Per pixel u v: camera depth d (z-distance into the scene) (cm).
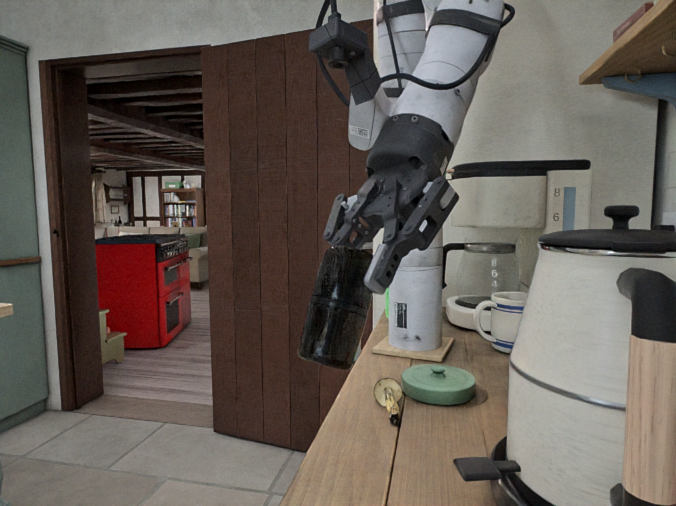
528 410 33.5
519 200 82.7
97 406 263.3
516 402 35.2
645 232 31.0
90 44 231.7
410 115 40.7
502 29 104.2
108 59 230.5
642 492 22.8
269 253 208.6
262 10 210.1
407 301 72.8
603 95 100.9
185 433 231.2
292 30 207.9
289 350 209.6
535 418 32.8
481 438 46.8
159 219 985.2
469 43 44.6
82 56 233.5
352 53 37.0
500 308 74.1
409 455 43.6
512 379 36.1
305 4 205.4
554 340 31.8
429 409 53.6
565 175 81.1
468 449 44.7
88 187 265.9
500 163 82.8
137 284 364.5
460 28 45.0
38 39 238.3
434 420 50.8
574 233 33.1
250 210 210.4
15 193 235.7
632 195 101.5
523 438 34.2
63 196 247.4
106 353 324.9
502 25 44.9
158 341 370.2
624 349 28.7
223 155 213.2
